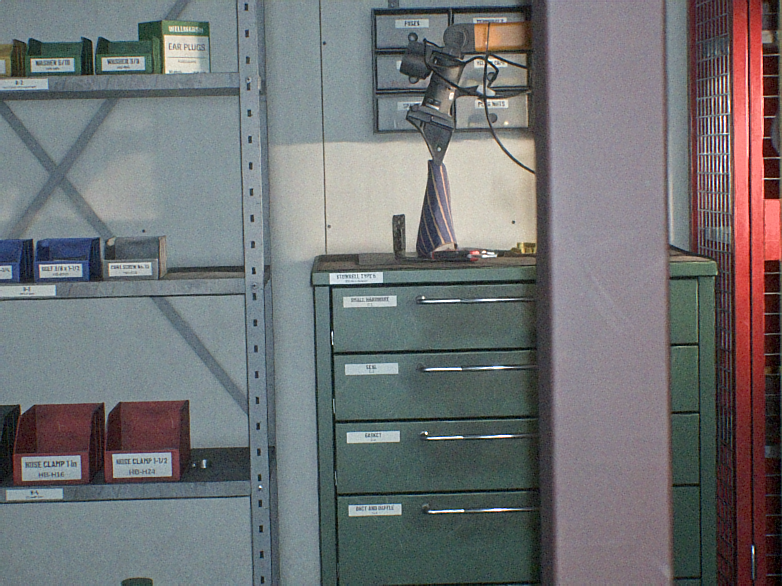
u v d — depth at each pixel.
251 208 3.613
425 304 3.509
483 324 3.515
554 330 1.514
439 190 3.750
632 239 1.510
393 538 3.539
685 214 4.104
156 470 3.674
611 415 1.520
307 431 4.112
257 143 3.605
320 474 3.534
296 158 4.068
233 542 4.125
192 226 4.072
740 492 3.663
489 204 4.089
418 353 3.516
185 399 4.099
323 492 3.537
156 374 4.093
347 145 4.070
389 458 3.528
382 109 4.053
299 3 4.044
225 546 4.125
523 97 4.042
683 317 3.526
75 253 3.827
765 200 3.621
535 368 3.485
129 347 4.087
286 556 4.131
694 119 4.048
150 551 4.121
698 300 3.535
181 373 4.094
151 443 3.940
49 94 3.731
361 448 3.525
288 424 4.110
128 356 4.088
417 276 3.501
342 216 4.081
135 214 4.066
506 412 3.528
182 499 4.115
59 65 3.600
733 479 3.687
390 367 3.515
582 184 1.506
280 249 4.081
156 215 4.068
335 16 4.049
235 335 4.092
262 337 3.632
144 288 3.622
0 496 3.643
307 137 4.065
